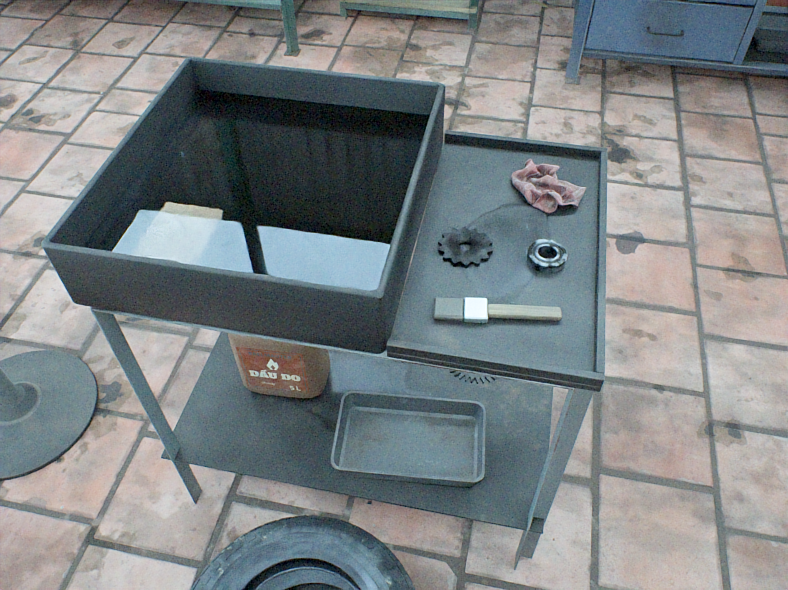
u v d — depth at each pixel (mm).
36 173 2394
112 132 2544
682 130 2502
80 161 2431
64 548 1515
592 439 1675
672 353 1840
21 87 2756
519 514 1337
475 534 1521
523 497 1360
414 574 1466
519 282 1059
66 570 1483
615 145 2446
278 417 1489
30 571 1483
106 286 999
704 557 1481
